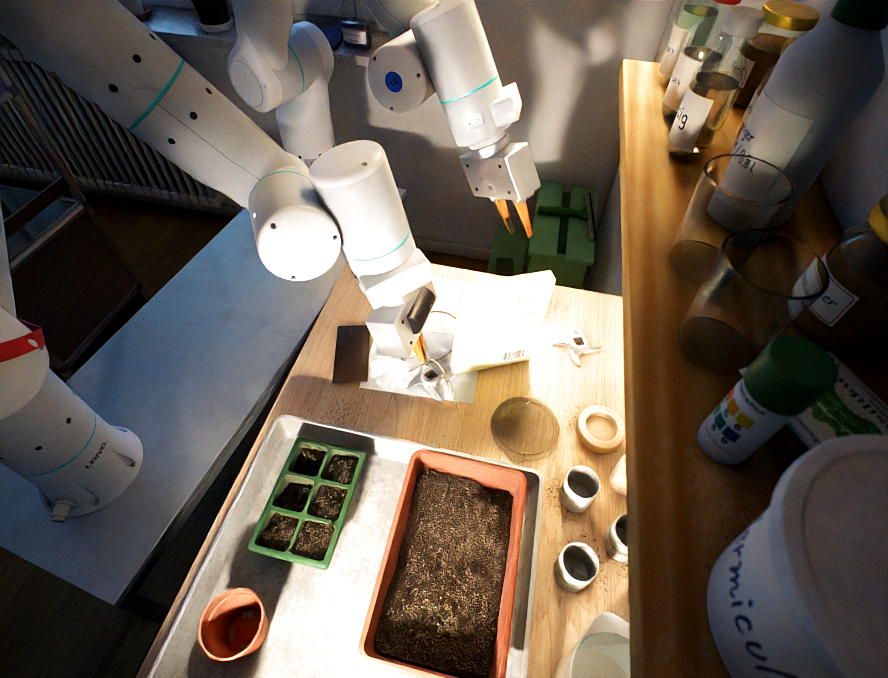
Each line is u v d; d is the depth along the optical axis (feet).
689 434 1.037
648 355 1.166
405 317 2.365
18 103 4.436
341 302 3.307
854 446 0.674
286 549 2.159
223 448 2.855
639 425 1.047
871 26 1.093
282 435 2.629
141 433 2.898
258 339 3.359
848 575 0.574
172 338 3.345
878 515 0.620
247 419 3.012
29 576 4.407
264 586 2.207
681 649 0.793
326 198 1.913
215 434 2.906
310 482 2.363
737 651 0.729
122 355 3.246
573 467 2.407
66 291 5.339
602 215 6.205
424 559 2.128
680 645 0.796
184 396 3.063
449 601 2.011
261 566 2.258
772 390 0.809
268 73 3.076
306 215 1.868
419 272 2.156
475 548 2.143
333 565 2.269
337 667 2.026
